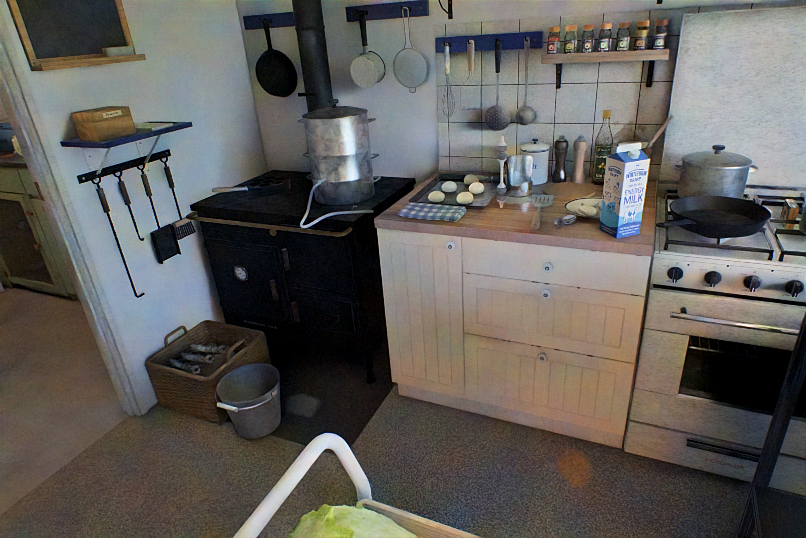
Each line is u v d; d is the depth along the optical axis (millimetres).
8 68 1589
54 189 1758
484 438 1946
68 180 1798
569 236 1541
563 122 2023
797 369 1247
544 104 2024
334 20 2242
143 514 1734
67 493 1837
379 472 1831
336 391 2252
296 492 1775
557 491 1709
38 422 2199
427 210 1793
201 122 2303
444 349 1928
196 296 2401
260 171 2700
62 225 1826
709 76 1716
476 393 1954
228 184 2501
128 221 2031
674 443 1689
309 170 2635
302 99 2475
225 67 2393
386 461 1875
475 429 1991
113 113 1723
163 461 1947
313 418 2105
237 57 2454
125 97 1955
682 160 1700
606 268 1539
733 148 1767
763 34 1616
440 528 733
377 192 2196
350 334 2146
